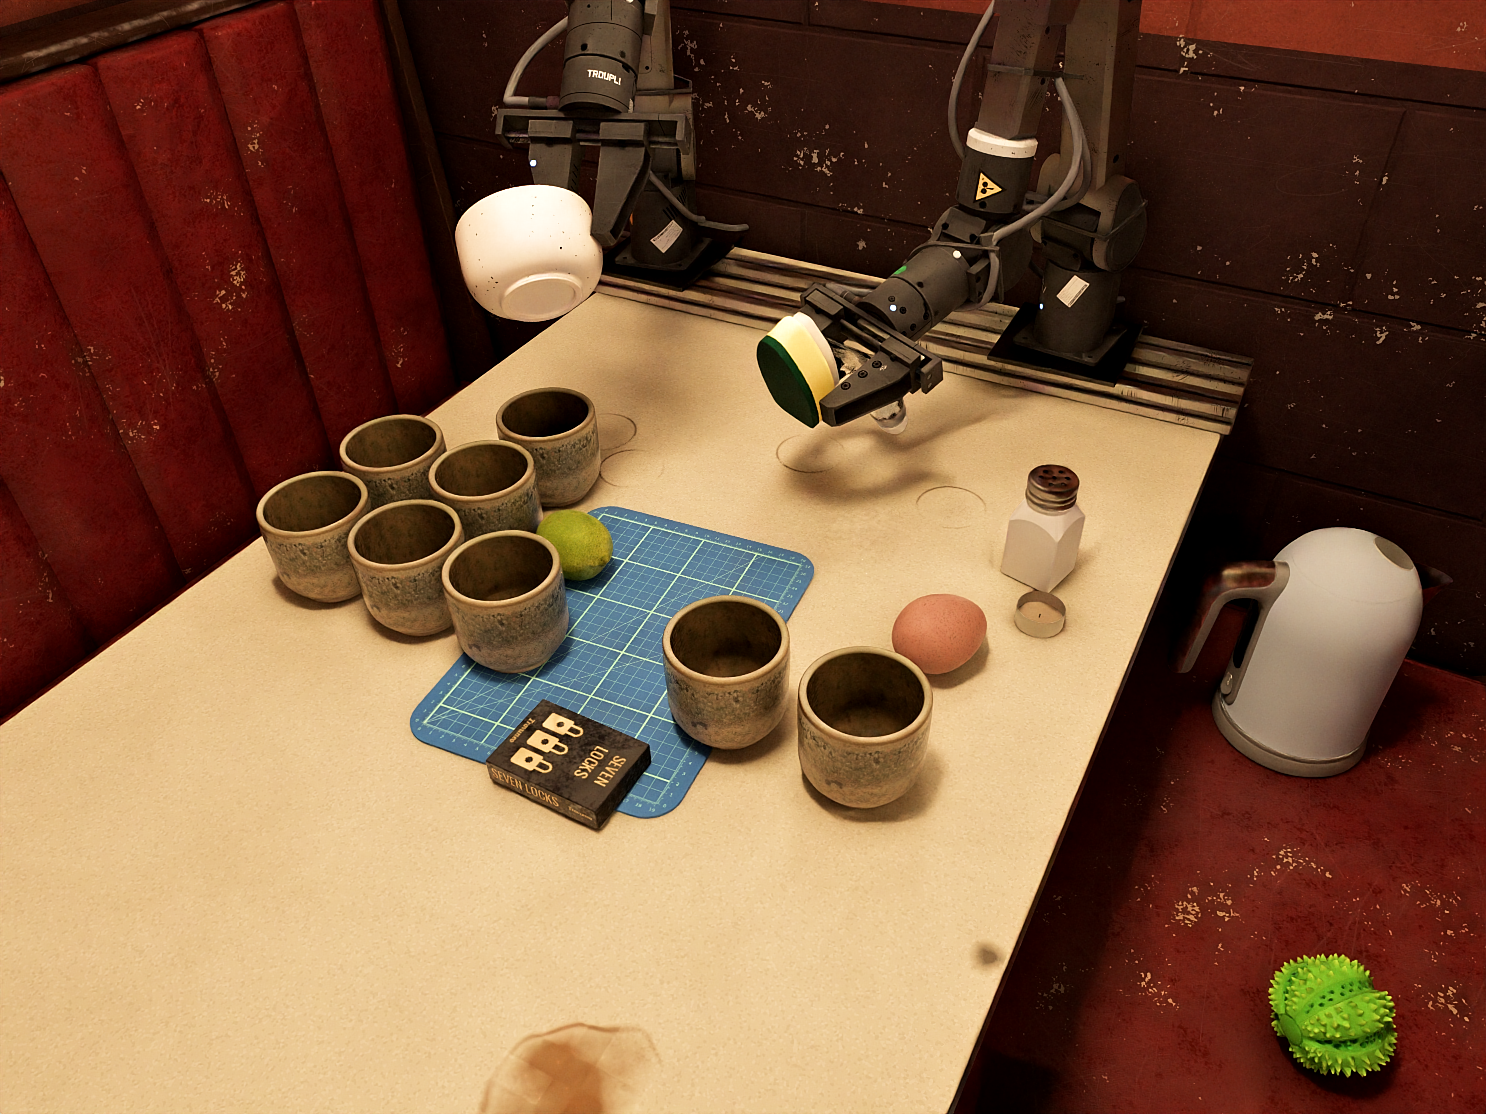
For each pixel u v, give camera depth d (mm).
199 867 736
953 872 720
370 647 891
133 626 1364
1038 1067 926
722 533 987
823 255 1404
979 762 788
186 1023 654
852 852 734
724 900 708
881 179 1307
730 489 1041
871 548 971
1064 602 913
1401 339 1133
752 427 1119
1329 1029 870
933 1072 622
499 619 806
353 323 1565
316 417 1570
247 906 713
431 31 1497
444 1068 630
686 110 1216
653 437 1110
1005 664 861
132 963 684
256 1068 633
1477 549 1219
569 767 763
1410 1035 940
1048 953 1004
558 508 1024
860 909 701
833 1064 627
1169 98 1109
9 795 785
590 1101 614
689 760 792
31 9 1215
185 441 1381
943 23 1172
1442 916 1024
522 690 847
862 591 929
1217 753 1174
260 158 1361
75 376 1236
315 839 751
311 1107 615
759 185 1390
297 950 688
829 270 1382
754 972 670
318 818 764
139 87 1202
